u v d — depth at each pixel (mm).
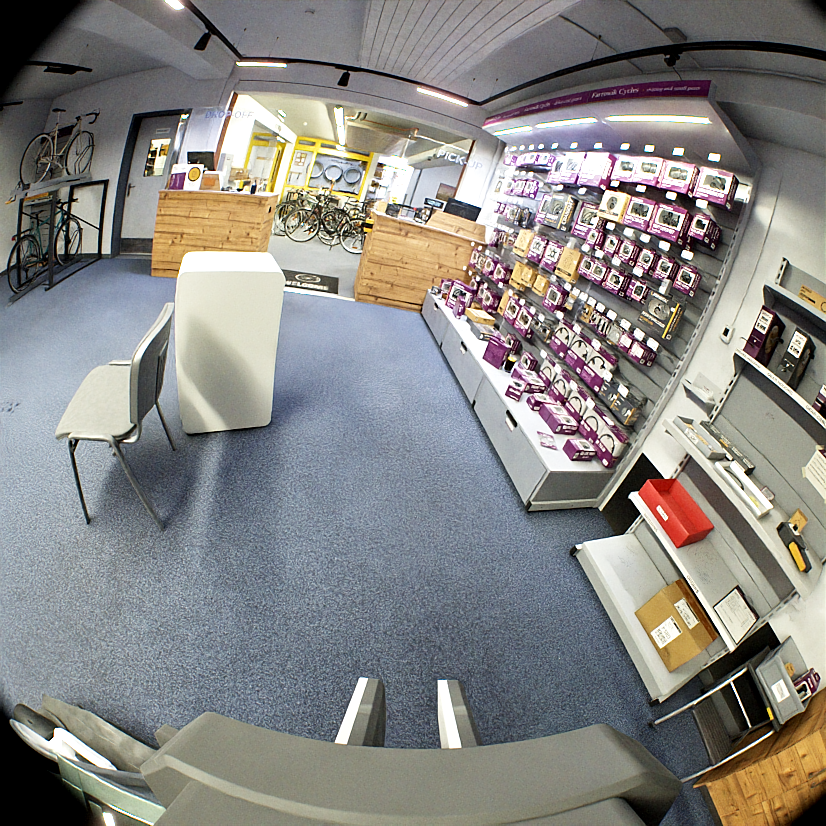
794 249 1015
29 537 614
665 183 1536
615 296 2200
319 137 7729
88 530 875
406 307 4293
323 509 1572
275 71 2687
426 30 1492
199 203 2845
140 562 935
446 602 1362
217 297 1334
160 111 2355
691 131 1193
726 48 523
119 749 247
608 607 1469
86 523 887
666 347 1782
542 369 2670
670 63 816
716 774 518
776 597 925
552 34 1390
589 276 2164
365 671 999
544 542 1824
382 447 2089
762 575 1039
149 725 451
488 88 2877
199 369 1453
